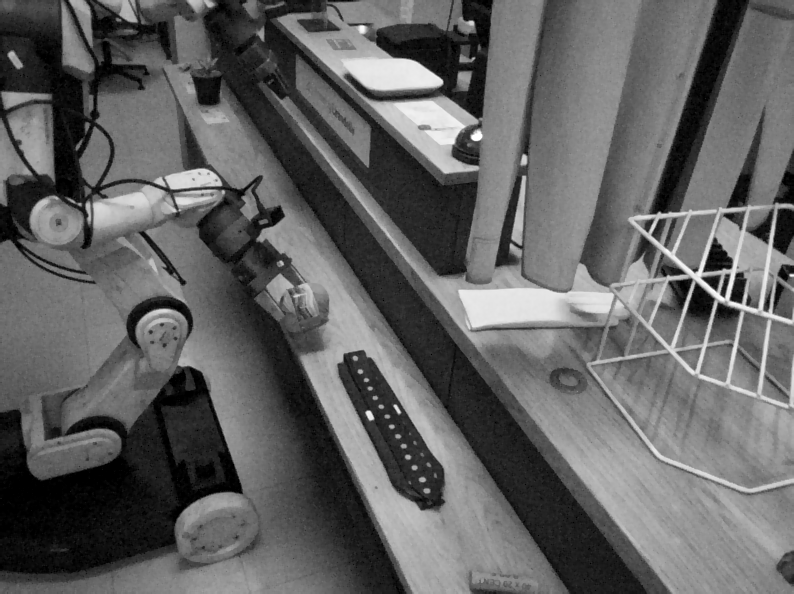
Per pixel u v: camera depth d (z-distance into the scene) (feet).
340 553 5.777
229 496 5.397
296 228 5.559
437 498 3.355
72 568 5.272
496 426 3.447
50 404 5.559
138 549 5.445
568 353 3.291
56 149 3.998
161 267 5.196
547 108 2.636
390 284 4.466
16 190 3.258
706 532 2.481
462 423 3.812
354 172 4.735
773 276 3.141
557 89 2.576
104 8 4.700
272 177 6.298
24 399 6.963
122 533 5.276
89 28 3.713
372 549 5.832
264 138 7.040
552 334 3.407
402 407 3.893
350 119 4.626
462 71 6.955
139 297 4.897
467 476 3.567
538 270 2.991
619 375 3.183
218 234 3.996
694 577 2.322
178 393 6.216
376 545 5.867
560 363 3.225
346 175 4.740
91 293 8.540
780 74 2.998
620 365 3.244
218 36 4.641
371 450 3.668
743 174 9.950
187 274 9.035
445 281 3.732
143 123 13.159
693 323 3.572
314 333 4.457
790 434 2.934
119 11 4.961
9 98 3.173
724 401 3.083
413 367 4.250
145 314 4.900
